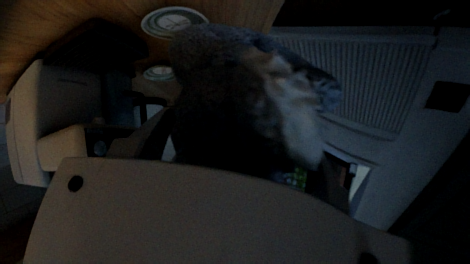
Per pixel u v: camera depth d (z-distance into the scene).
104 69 0.191
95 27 0.056
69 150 0.143
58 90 0.169
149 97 0.512
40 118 0.167
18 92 0.155
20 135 0.193
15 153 0.233
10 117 0.200
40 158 0.185
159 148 0.068
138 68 0.255
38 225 0.054
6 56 0.060
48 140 0.158
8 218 0.385
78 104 0.210
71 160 0.055
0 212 0.359
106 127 0.158
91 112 0.238
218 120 0.054
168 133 0.068
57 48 0.088
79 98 0.207
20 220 0.424
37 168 0.197
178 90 0.414
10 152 0.252
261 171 0.053
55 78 0.153
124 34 0.089
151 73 0.273
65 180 0.053
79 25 0.053
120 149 0.058
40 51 0.097
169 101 0.566
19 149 0.214
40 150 0.177
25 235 0.349
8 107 0.196
